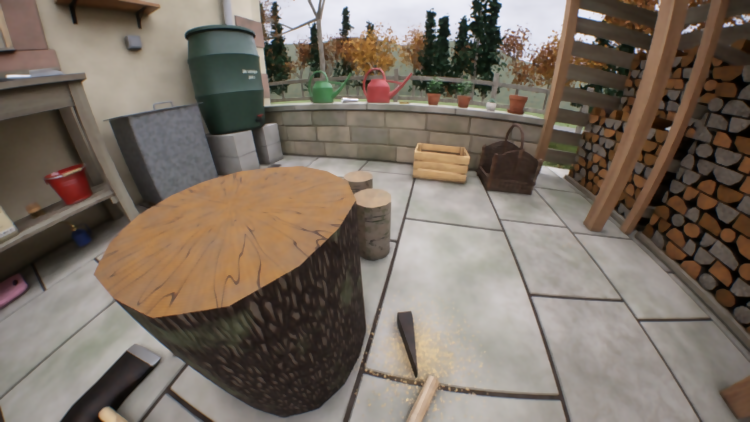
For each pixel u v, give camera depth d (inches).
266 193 14.59
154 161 37.37
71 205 24.32
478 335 21.39
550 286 26.74
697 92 21.13
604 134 48.67
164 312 5.80
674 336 16.45
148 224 10.42
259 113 62.86
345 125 72.33
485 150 61.59
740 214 15.91
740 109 15.51
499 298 25.74
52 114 23.29
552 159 68.13
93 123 24.27
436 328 22.45
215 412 13.11
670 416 10.02
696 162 23.73
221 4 56.14
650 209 33.50
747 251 14.45
